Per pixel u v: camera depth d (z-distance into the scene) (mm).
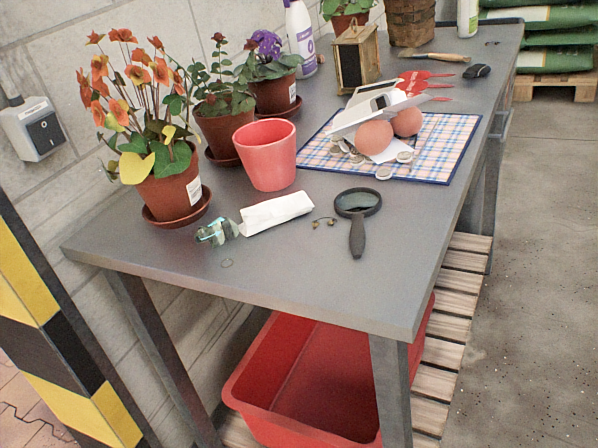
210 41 1093
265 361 1243
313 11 1510
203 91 929
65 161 806
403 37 1315
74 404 976
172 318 1104
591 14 2554
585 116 2662
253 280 649
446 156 818
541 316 1623
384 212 724
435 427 1166
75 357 867
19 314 795
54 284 812
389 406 705
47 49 752
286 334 1329
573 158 2351
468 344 1582
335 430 1199
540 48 2861
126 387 997
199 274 679
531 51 2849
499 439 1315
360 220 701
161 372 1011
